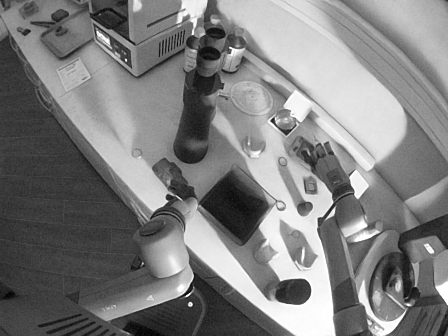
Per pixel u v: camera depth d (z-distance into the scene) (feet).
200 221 2.276
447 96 1.594
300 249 2.258
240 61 2.917
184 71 2.908
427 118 1.775
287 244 2.318
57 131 5.187
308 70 2.724
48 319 0.470
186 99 1.760
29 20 3.044
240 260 2.192
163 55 2.821
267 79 3.046
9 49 5.980
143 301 1.194
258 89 3.000
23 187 4.515
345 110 2.714
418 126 2.070
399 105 2.125
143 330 3.159
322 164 2.143
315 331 1.995
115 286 1.239
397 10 1.491
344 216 1.889
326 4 1.829
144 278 1.262
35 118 5.204
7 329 0.273
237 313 4.373
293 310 2.064
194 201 1.758
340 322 1.329
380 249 2.250
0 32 5.689
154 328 3.334
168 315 3.463
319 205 2.538
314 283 2.198
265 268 2.195
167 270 1.204
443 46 1.338
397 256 2.166
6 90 5.353
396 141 2.411
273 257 2.141
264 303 2.060
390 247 2.279
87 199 4.745
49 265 4.041
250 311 3.186
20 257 3.924
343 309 1.413
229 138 2.666
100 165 3.525
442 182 2.136
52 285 3.894
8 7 3.155
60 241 4.291
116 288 1.220
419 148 2.202
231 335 4.169
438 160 2.056
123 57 2.617
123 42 2.404
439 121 1.676
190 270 1.330
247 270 2.164
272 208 2.439
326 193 2.610
